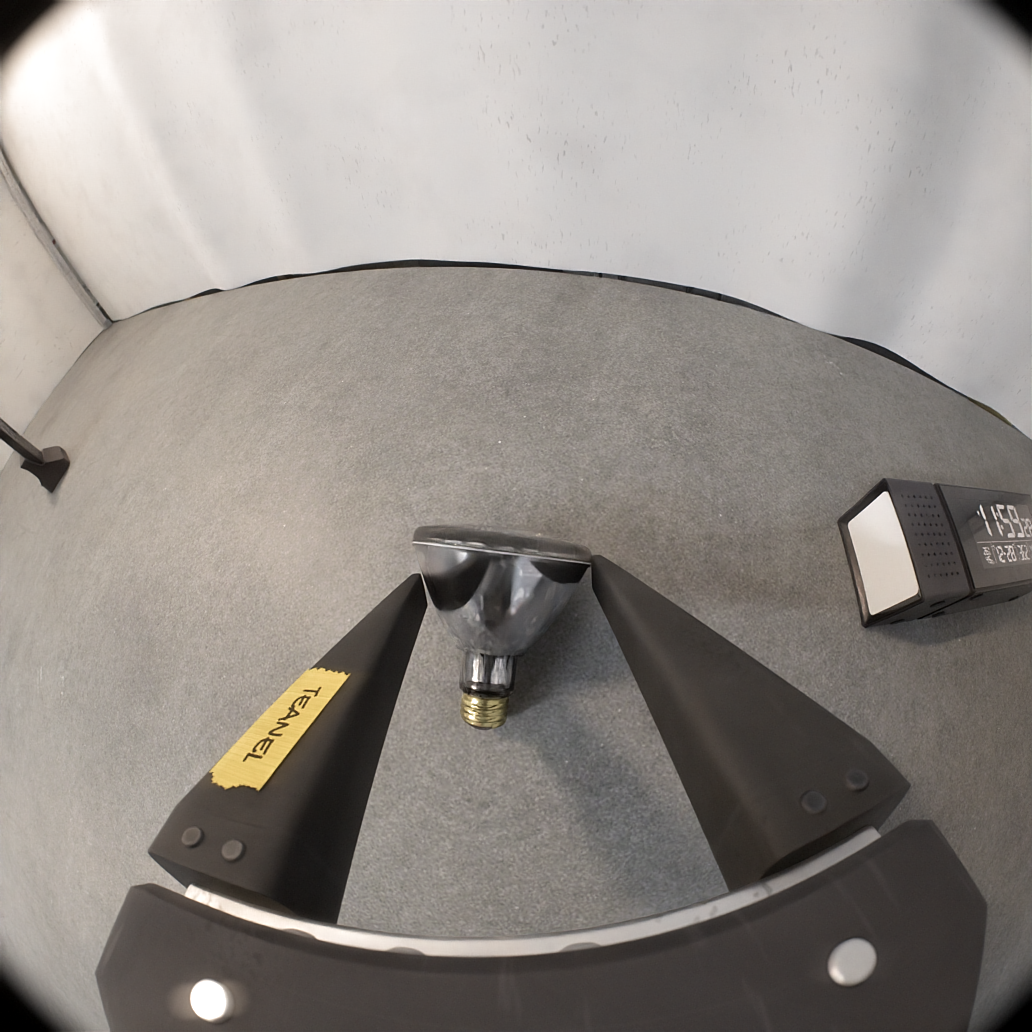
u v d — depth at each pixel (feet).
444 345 0.936
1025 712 0.341
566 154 0.762
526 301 1.013
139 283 1.480
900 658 0.485
